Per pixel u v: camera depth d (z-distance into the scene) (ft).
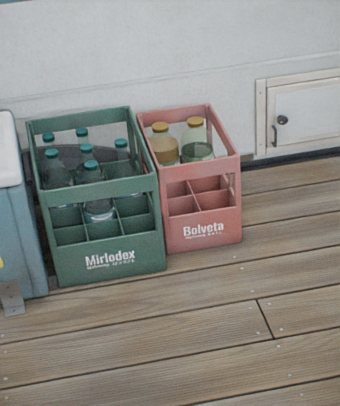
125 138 7.830
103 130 7.725
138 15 7.051
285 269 7.018
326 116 8.053
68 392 6.084
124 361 6.297
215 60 7.475
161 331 6.527
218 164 6.736
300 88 7.790
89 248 6.780
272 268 7.040
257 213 7.674
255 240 7.354
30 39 7.003
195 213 7.032
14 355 6.424
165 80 7.509
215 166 6.743
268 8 7.243
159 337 6.476
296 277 6.928
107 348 6.418
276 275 6.965
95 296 6.904
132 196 7.278
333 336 6.359
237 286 6.887
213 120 7.372
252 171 8.230
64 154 7.773
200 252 7.271
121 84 7.440
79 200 6.444
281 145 8.208
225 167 6.769
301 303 6.675
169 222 7.034
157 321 6.620
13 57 7.079
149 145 6.941
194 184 7.619
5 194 6.128
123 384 6.111
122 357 6.331
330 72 7.763
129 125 7.412
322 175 8.095
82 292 6.955
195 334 6.476
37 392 6.104
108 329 6.584
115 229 7.092
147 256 6.960
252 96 7.800
